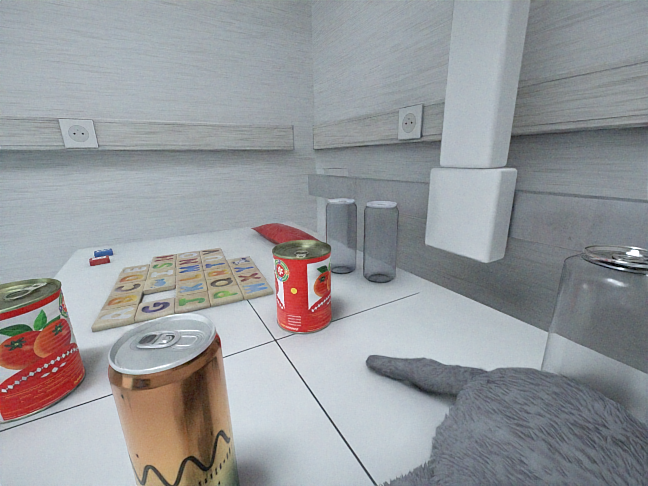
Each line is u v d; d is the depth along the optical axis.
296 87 1.286
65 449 0.256
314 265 0.393
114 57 0.965
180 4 1.019
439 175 0.554
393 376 0.321
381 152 1.001
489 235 0.488
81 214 1.016
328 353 0.374
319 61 1.250
